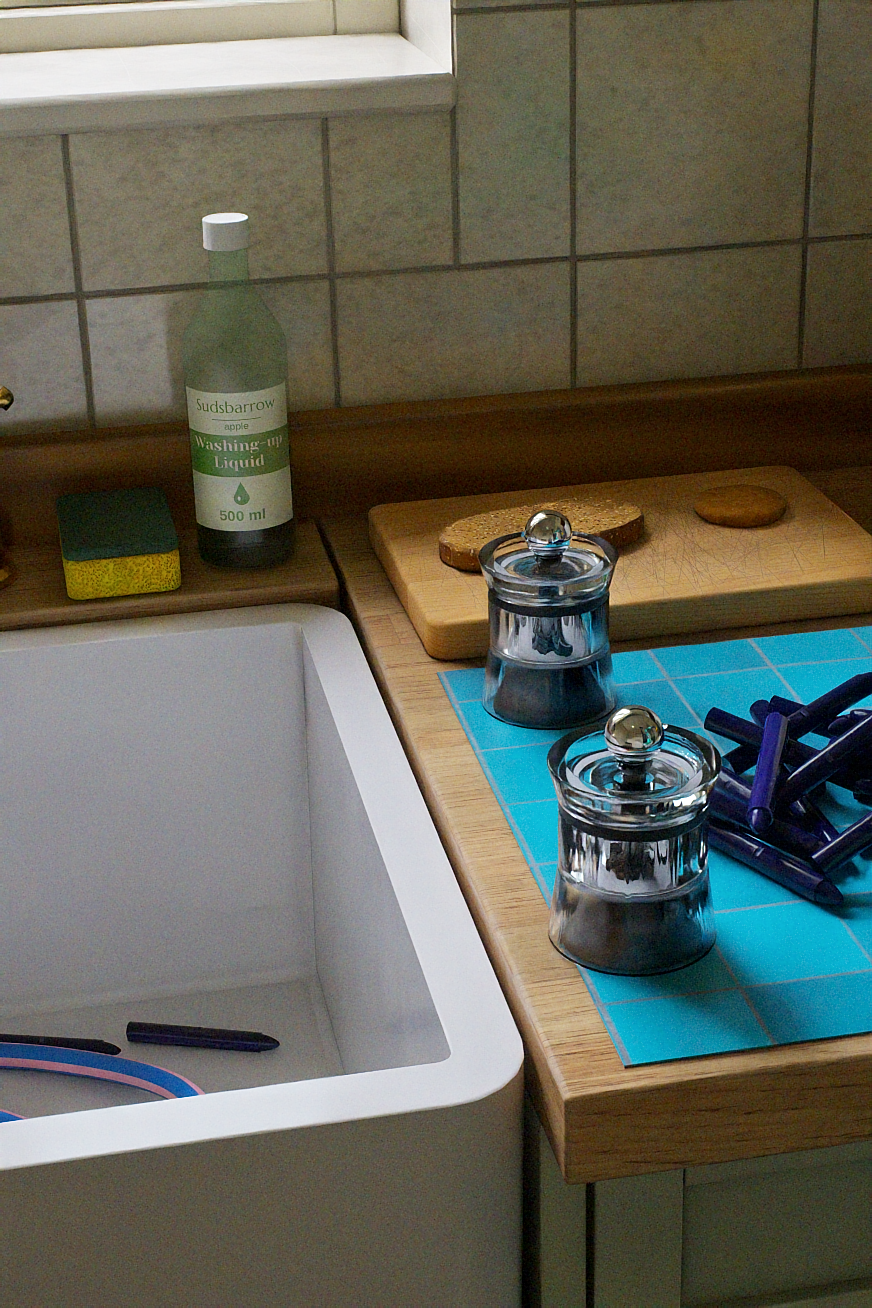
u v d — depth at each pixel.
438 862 0.934
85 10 1.359
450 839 0.944
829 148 1.314
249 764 1.216
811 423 1.354
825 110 1.303
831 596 1.138
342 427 1.293
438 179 1.273
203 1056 1.200
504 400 1.320
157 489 1.269
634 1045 0.783
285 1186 0.772
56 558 1.258
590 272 1.315
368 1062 1.059
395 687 1.079
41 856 1.213
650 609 1.118
